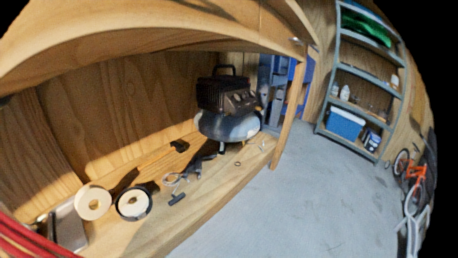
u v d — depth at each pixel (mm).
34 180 429
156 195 589
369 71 797
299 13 221
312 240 574
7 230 51
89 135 590
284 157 1128
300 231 627
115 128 678
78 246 376
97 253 375
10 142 281
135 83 640
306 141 1339
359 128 1030
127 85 617
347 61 975
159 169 719
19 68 62
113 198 570
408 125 544
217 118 698
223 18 164
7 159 282
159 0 99
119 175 687
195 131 1032
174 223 489
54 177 516
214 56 887
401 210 468
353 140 1142
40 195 471
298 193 826
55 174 516
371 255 377
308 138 1392
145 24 110
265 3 194
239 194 853
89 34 81
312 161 1076
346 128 1162
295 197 804
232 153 812
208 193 595
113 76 546
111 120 643
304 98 1677
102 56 307
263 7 198
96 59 326
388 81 619
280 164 1059
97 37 124
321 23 928
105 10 74
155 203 557
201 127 735
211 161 760
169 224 486
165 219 501
